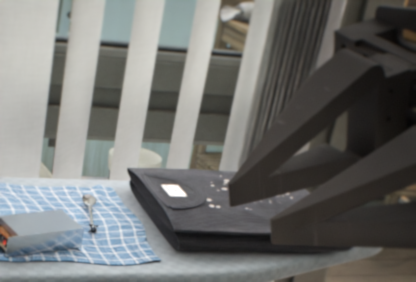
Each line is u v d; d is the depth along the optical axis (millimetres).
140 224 1455
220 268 1354
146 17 1607
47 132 1820
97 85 1803
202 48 1688
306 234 307
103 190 1558
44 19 1568
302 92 340
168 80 1849
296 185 344
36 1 1543
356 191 297
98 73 1792
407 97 351
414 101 360
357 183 297
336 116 337
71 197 1517
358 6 1930
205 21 1655
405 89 348
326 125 336
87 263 1297
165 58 1829
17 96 1610
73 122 1665
